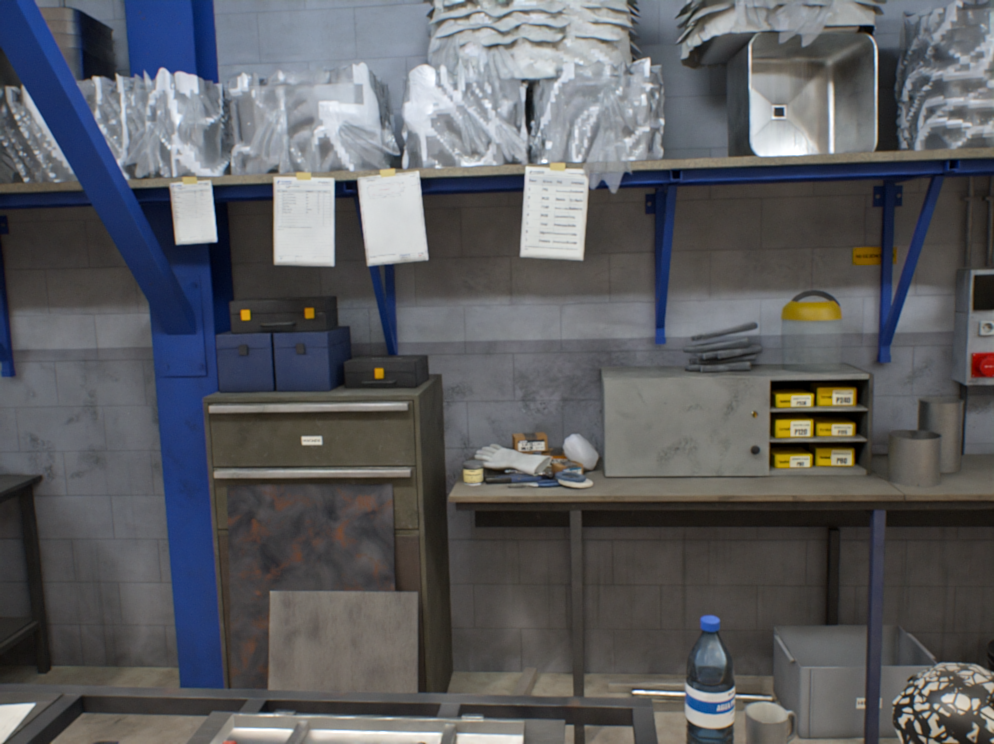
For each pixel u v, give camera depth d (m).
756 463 3.244
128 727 3.452
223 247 3.644
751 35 2.885
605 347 3.593
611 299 3.564
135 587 3.917
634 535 3.691
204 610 3.643
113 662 3.976
